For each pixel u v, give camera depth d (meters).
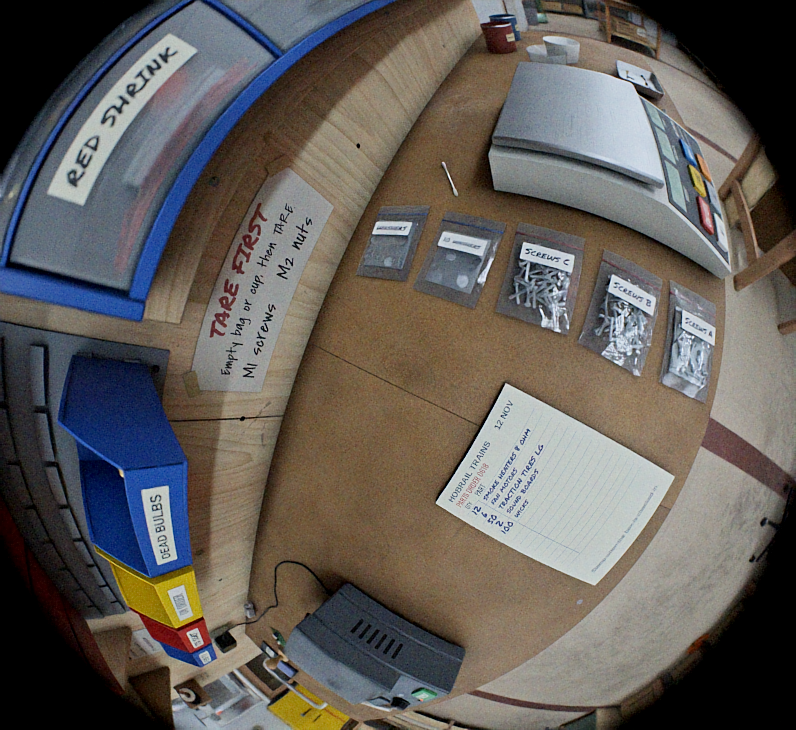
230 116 0.050
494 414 0.211
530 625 0.151
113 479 0.109
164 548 0.081
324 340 0.317
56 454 0.069
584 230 0.187
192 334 0.191
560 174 0.154
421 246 0.270
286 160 0.190
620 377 0.165
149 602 0.081
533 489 0.185
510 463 0.198
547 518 0.173
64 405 0.052
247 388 0.270
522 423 0.199
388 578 0.239
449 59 0.264
